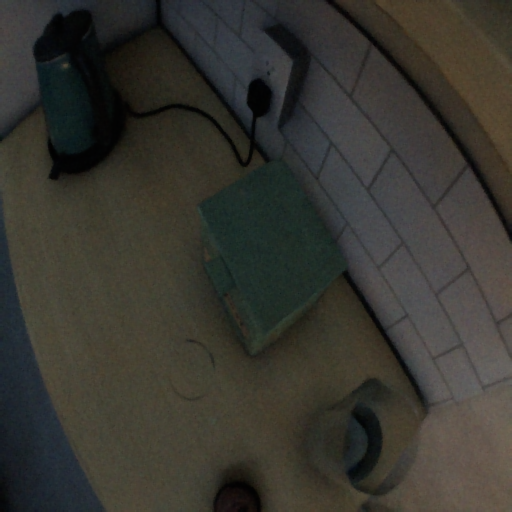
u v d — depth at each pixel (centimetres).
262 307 35.4
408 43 26.9
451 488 50.2
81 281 46.7
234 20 47.9
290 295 36.3
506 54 5.8
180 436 41.6
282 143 53.6
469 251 30.3
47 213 49.5
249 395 45.1
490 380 32.3
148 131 58.2
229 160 58.3
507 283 26.1
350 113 38.0
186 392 44.0
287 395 45.9
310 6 34.2
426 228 35.2
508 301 26.6
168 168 56.0
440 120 27.5
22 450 100.1
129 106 59.9
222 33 52.5
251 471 41.3
